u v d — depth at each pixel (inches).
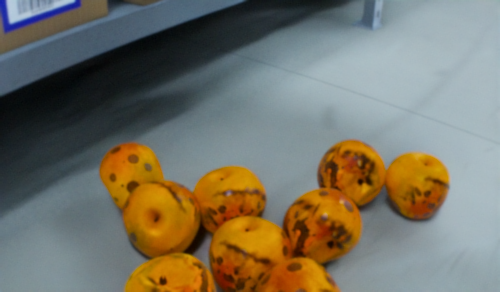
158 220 19.79
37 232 21.62
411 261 20.61
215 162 26.63
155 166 22.06
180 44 40.40
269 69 36.54
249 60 37.83
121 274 19.81
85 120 30.07
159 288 16.16
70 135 28.60
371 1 44.20
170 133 28.96
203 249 21.21
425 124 30.41
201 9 26.63
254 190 21.07
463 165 26.70
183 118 30.41
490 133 29.70
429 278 19.74
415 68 37.62
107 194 24.15
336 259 20.79
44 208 23.06
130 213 19.47
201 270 16.85
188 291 16.23
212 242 18.86
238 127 29.64
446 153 27.70
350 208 19.24
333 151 22.78
